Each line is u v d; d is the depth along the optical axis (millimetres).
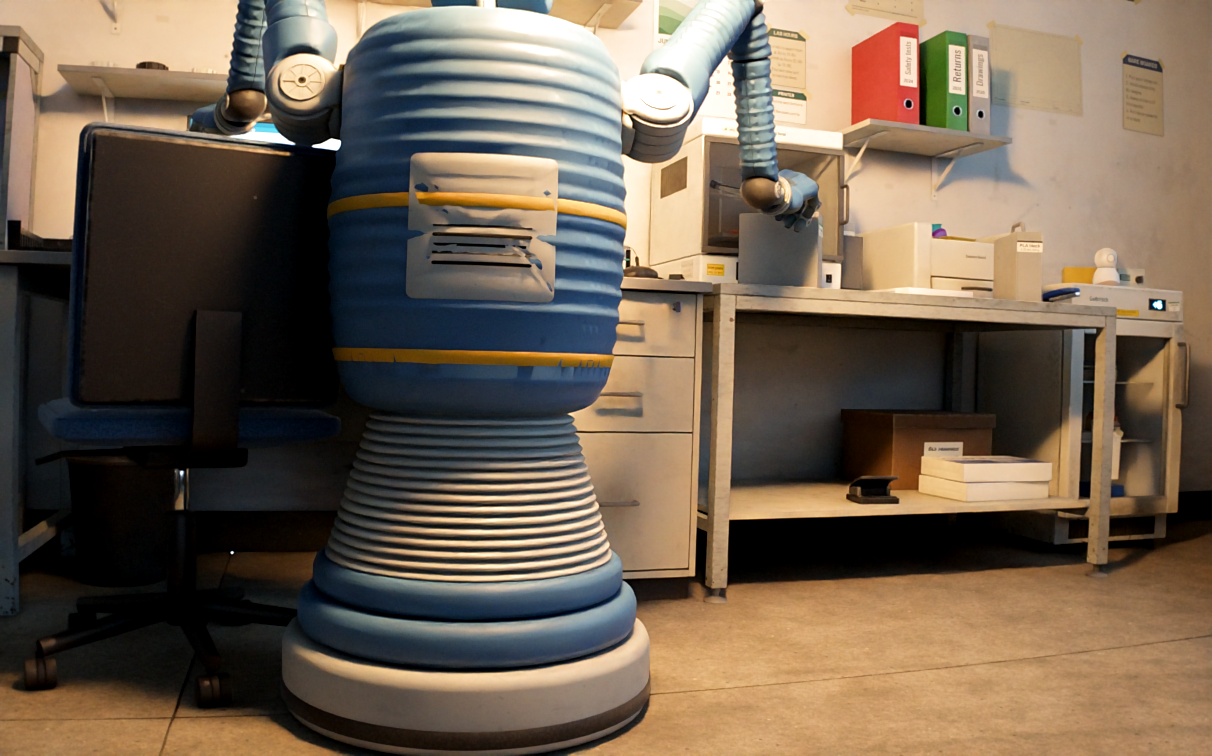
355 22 2817
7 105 2322
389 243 1424
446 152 1411
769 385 3194
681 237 2744
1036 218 3487
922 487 2833
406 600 1392
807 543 3157
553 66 1455
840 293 2415
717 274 2625
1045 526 3040
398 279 1420
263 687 1620
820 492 2816
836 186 2723
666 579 2361
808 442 3235
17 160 2395
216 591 1862
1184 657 1874
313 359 1602
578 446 1609
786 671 1809
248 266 1529
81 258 1419
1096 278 3064
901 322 3267
